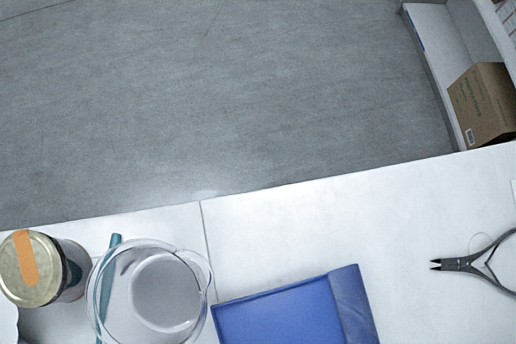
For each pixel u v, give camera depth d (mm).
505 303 412
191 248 401
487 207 448
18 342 320
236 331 372
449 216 439
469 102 1328
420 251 423
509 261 429
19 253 285
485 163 466
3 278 277
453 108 1442
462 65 1519
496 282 407
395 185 443
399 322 396
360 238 421
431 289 410
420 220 434
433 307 404
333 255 413
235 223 413
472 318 403
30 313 359
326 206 428
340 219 425
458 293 411
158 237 401
